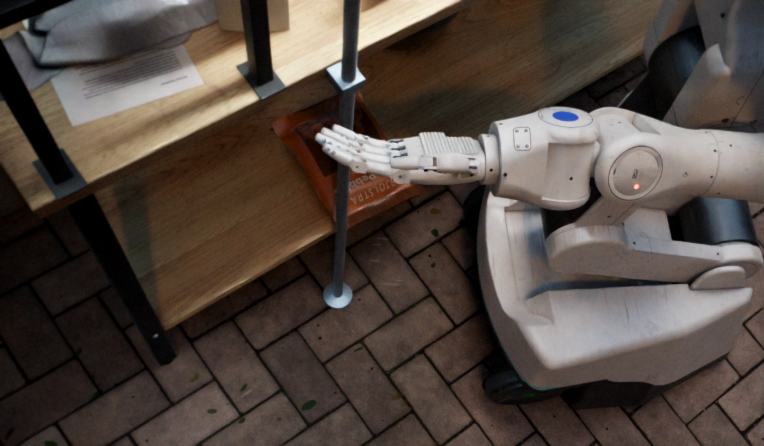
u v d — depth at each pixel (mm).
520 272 1790
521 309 1730
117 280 1421
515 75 2094
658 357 1786
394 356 1981
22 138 1088
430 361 1998
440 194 2165
